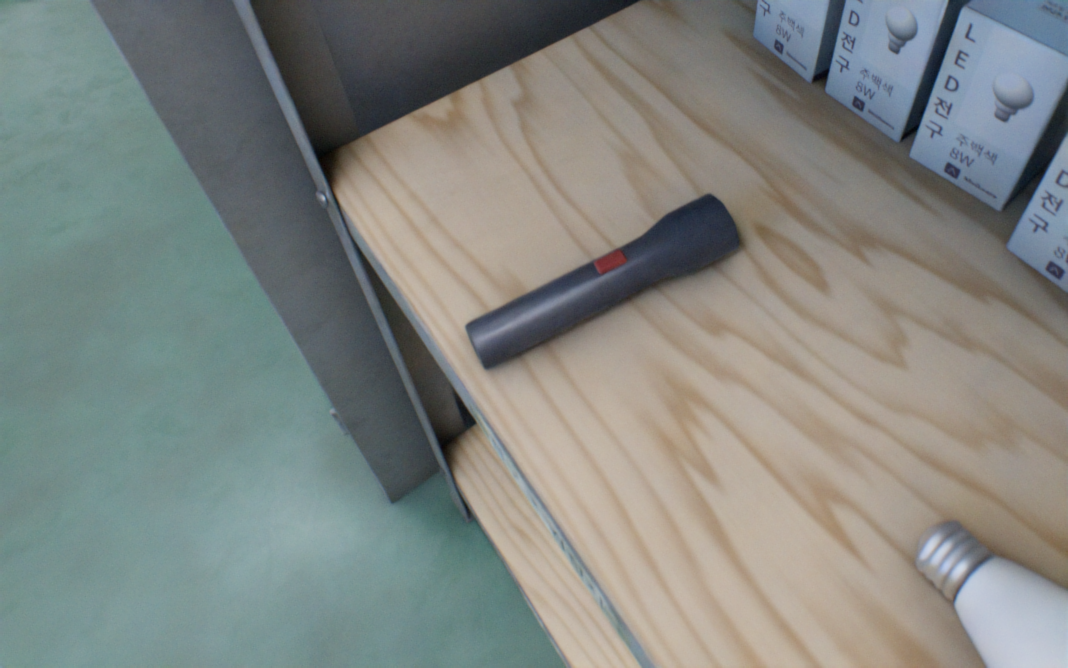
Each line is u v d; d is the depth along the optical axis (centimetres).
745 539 36.9
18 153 131.2
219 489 95.2
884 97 51.5
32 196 125.2
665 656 34.0
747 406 41.0
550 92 56.4
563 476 38.9
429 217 49.4
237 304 111.7
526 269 46.7
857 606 35.1
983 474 38.6
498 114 55.1
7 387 104.4
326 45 48.5
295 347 107.2
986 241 47.4
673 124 54.2
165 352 107.1
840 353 42.9
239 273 115.0
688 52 58.9
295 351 106.8
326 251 63.3
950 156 49.2
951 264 46.4
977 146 47.4
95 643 85.5
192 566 89.7
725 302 45.0
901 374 42.0
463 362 42.9
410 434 87.0
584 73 57.7
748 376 42.1
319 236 61.9
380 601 87.0
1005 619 31.3
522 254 47.4
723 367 42.5
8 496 95.5
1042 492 38.0
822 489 38.3
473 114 55.1
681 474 38.9
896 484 38.4
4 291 113.9
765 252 47.2
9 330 109.8
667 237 44.0
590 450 39.7
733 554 36.5
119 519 93.3
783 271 46.3
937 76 49.9
